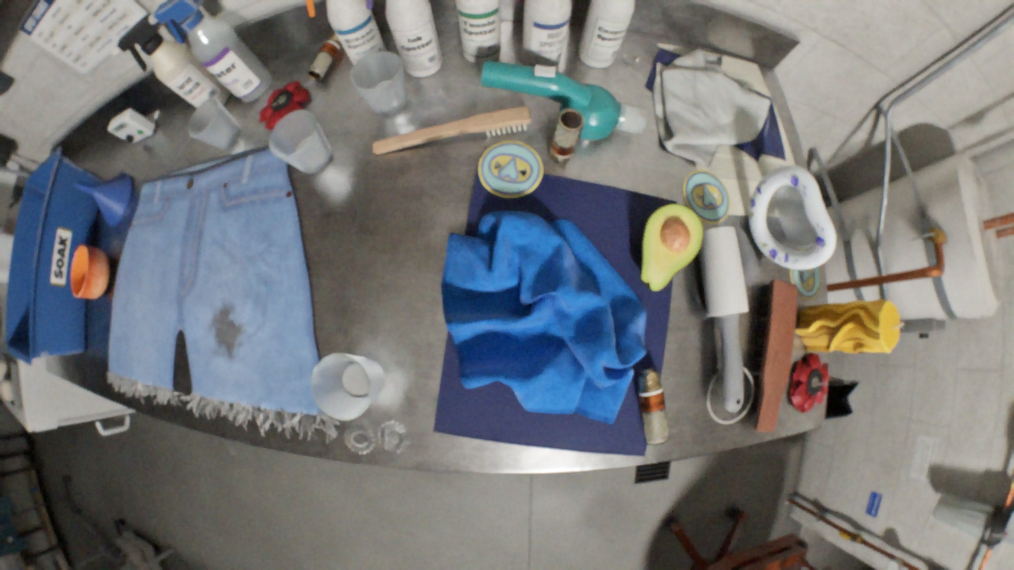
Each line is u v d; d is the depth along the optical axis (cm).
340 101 41.7
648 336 38.2
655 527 120.8
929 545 33.5
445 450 37.8
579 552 120.4
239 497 122.5
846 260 64.4
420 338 38.9
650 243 36.0
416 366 38.6
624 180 40.2
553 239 36.2
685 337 38.6
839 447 98.1
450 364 38.1
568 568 119.7
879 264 51.5
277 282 38.9
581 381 35.5
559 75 33.3
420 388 38.4
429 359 38.7
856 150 59.7
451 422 37.6
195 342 38.5
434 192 40.3
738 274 34.1
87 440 123.1
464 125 38.6
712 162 40.4
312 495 123.1
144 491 121.2
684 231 34.3
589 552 120.3
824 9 25.4
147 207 40.4
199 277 38.9
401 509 122.7
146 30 21.0
